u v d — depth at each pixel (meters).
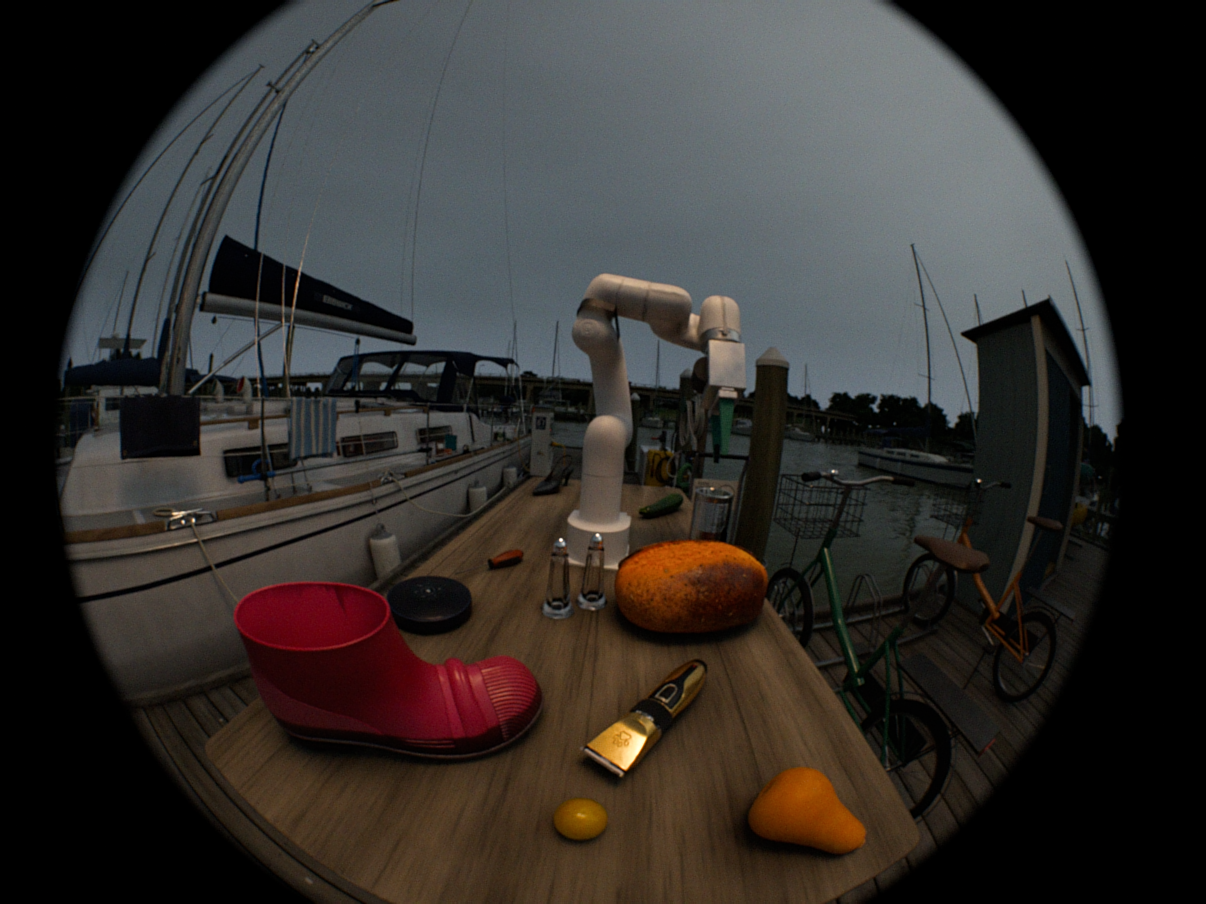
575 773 0.189
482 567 0.569
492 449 4.501
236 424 1.432
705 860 0.088
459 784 0.157
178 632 0.479
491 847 0.101
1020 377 0.809
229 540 0.943
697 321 0.630
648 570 0.418
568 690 0.298
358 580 1.924
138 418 0.431
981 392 1.257
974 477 1.331
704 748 0.211
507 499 1.031
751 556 0.448
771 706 0.252
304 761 0.111
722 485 1.978
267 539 1.192
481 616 0.419
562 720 0.253
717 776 0.175
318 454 1.657
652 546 0.474
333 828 0.062
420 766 0.164
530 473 5.325
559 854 0.103
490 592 0.488
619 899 0.060
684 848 0.104
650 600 0.385
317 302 2.880
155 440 0.555
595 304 0.587
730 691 0.287
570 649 0.371
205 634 0.656
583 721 0.253
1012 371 0.888
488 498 4.619
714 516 0.587
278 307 2.340
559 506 1.005
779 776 0.130
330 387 4.764
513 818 0.134
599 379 0.736
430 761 0.173
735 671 0.321
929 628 1.139
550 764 0.197
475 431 5.252
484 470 4.226
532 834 0.121
